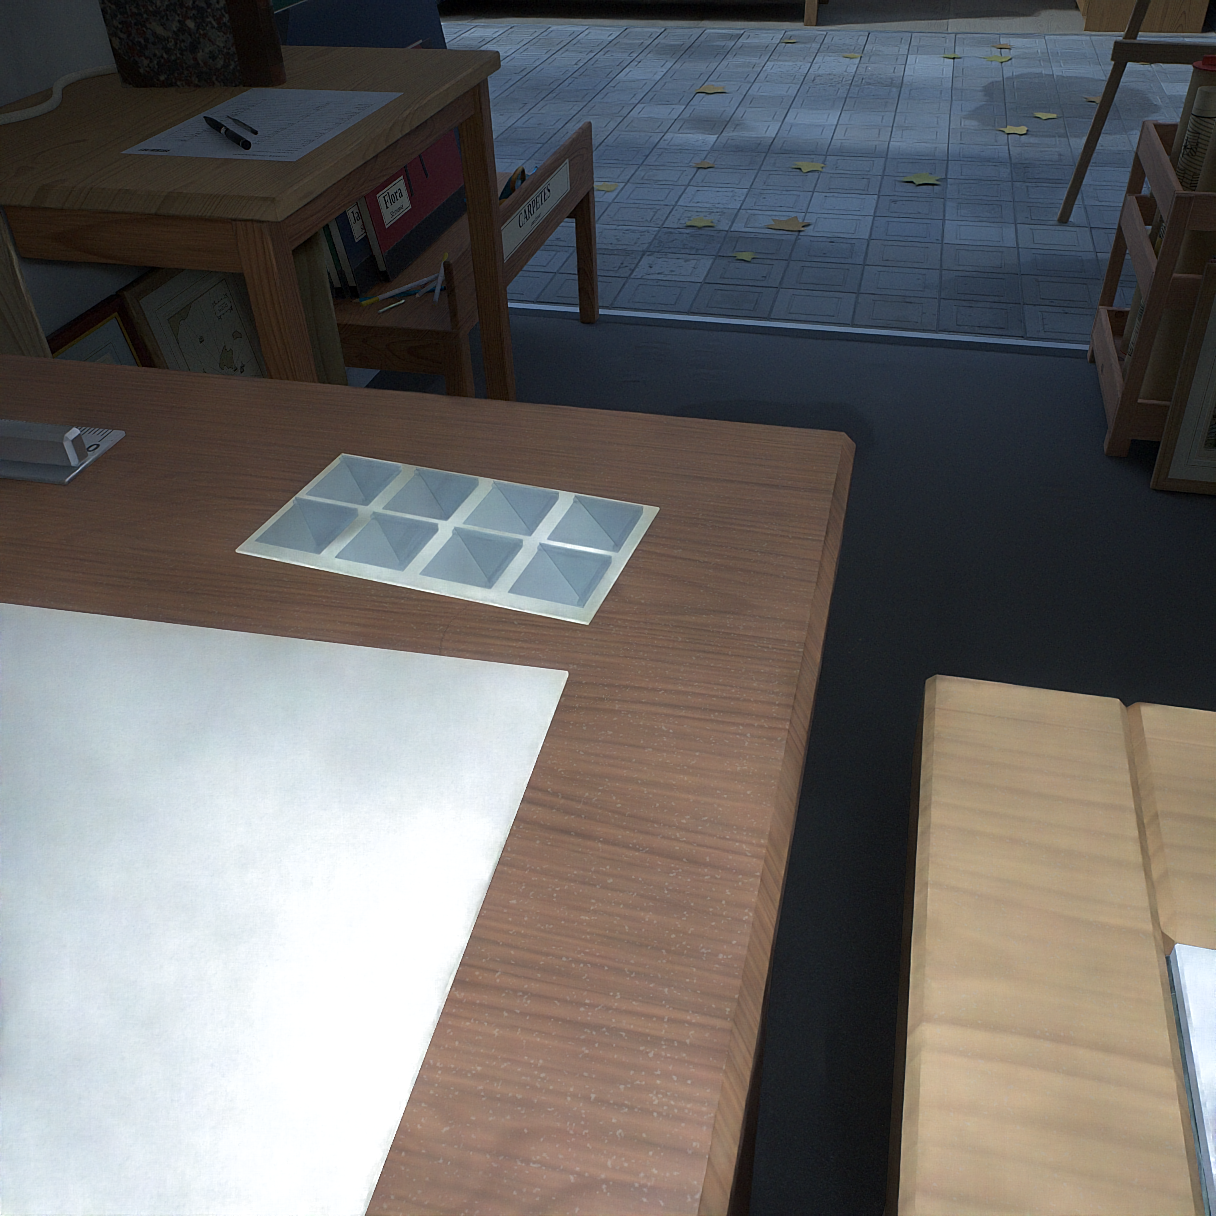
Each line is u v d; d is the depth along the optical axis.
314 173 1.151
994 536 1.972
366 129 1.277
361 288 2.025
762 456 0.427
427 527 0.393
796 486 0.409
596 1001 0.243
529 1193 0.211
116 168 1.182
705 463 0.424
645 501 0.404
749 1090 0.242
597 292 2.734
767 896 0.267
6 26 1.417
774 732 0.308
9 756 0.306
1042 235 3.150
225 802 0.290
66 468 0.431
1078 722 0.336
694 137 4.038
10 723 0.317
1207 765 0.321
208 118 1.297
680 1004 0.242
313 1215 0.207
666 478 0.417
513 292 2.929
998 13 5.679
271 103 1.385
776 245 3.147
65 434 0.424
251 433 0.454
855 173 3.650
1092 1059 0.251
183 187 1.122
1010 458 2.183
